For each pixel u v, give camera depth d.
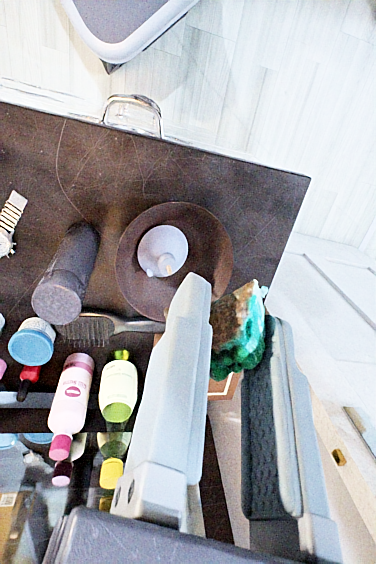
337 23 0.964
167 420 0.076
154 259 0.394
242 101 1.042
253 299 0.117
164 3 0.690
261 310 0.124
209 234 0.405
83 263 0.313
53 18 0.853
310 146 1.163
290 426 0.096
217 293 0.428
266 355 0.121
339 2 0.936
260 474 0.098
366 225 1.403
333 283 0.966
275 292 0.780
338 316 0.796
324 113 1.106
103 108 0.411
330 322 0.756
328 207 1.320
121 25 0.699
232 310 0.119
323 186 1.262
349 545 0.469
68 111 0.469
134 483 0.069
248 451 0.108
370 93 1.093
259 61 0.987
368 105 1.115
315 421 0.492
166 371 0.086
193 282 0.113
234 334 0.115
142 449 0.078
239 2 0.898
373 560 0.460
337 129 1.144
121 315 0.471
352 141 1.178
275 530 0.088
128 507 0.067
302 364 0.556
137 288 0.423
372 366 0.617
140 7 0.688
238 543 0.437
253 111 1.065
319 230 1.377
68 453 0.394
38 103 0.463
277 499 0.088
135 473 0.072
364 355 0.669
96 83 0.950
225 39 0.941
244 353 0.114
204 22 0.910
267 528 0.091
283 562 0.062
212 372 0.122
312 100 1.076
